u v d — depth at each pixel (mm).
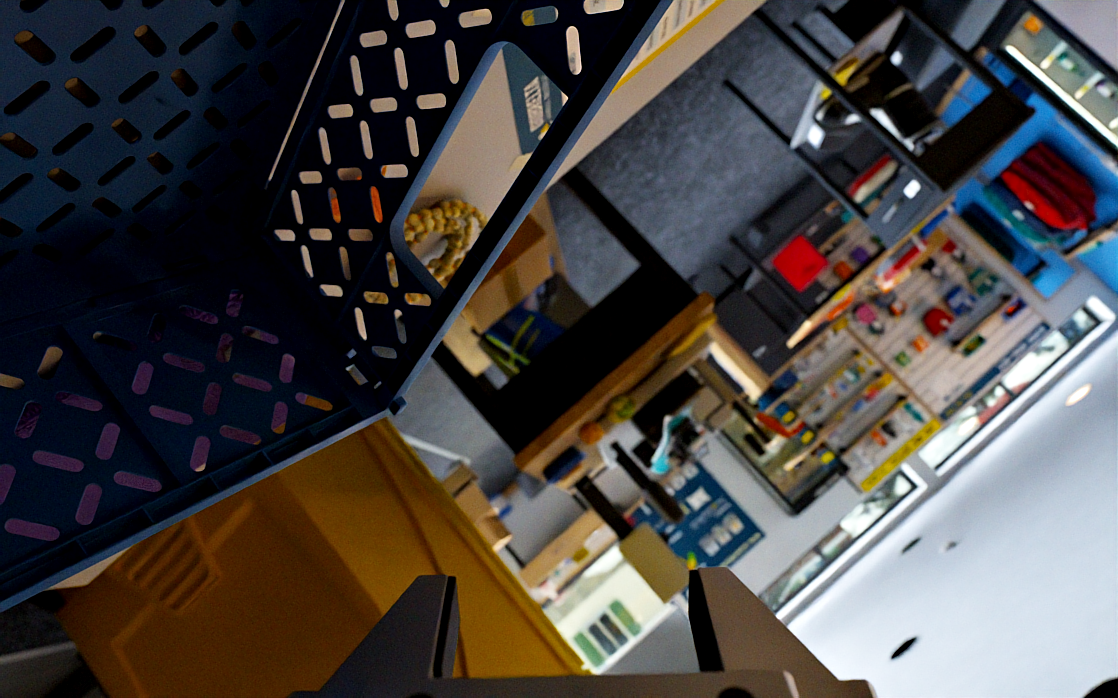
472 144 562
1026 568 4747
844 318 7913
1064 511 5049
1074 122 5950
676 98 3139
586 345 1873
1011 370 8209
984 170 8324
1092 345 7979
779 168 5386
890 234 3120
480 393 1836
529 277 2198
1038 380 8167
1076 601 3969
